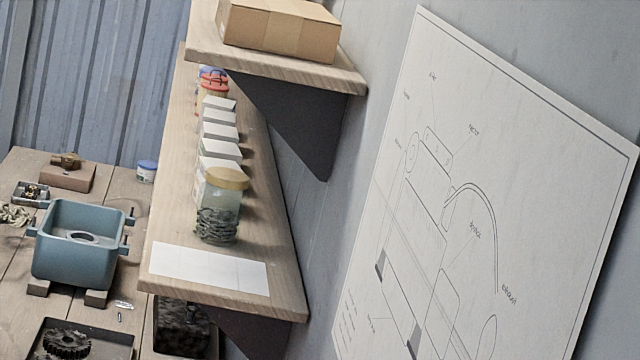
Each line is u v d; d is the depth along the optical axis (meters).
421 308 0.879
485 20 0.877
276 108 1.440
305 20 1.374
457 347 0.767
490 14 0.867
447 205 0.864
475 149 0.819
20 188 3.027
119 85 4.278
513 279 0.683
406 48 1.133
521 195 0.699
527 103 0.723
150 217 1.638
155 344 2.192
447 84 0.939
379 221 1.096
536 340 0.626
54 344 2.098
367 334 1.049
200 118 2.198
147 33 4.224
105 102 4.300
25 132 4.318
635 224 0.541
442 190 0.887
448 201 0.863
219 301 1.395
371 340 1.027
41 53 4.227
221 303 1.396
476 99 0.843
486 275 0.736
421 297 0.885
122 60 4.252
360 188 1.249
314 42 1.382
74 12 4.208
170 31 4.219
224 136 1.944
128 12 4.200
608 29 0.623
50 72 4.276
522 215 0.690
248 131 2.319
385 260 1.036
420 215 0.940
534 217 0.668
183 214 1.682
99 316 2.316
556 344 0.596
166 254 1.496
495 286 0.713
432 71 1.001
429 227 0.904
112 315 2.334
